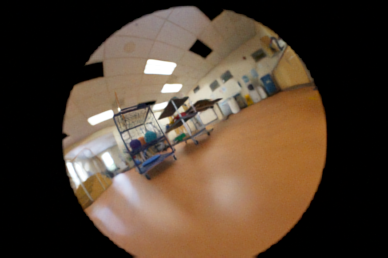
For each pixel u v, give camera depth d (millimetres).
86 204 572
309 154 135
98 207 491
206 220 181
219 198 240
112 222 244
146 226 212
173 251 107
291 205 87
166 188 468
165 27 989
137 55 1399
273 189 156
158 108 5487
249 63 2605
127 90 2369
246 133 650
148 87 2967
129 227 210
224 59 3151
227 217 163
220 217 173
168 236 158
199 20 1017
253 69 2643
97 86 1313
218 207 208
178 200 319
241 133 719
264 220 104
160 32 1078
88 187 970
